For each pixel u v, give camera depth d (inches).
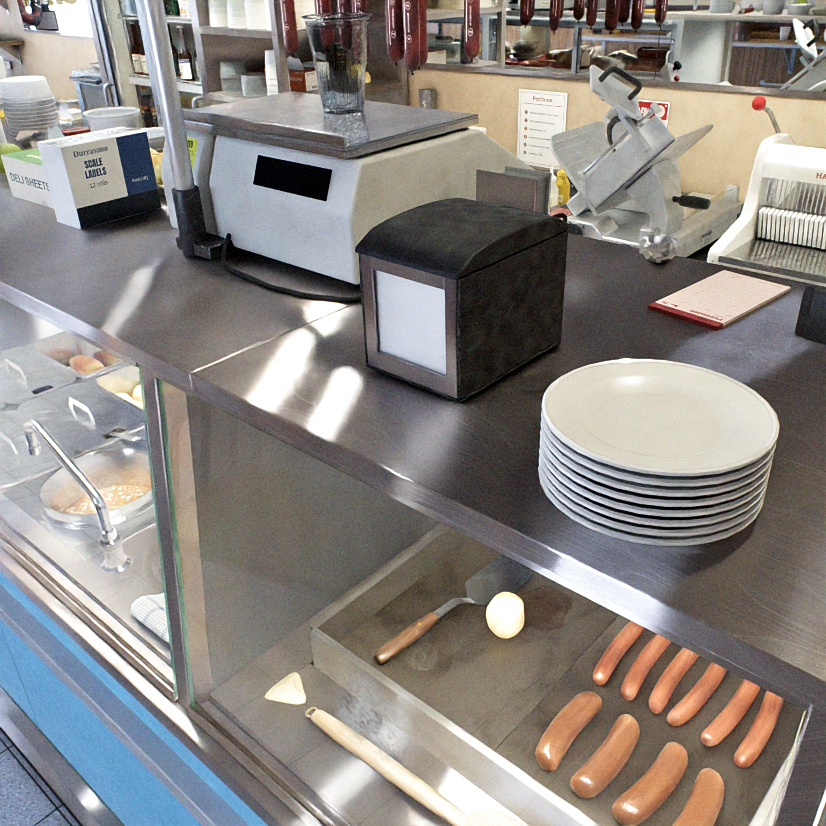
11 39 226.91
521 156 131.83
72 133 73.03
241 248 44.61
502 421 28.75
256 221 42.58
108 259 45.35
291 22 113.28
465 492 25.07
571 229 97.64
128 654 48.81
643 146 88.45
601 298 38.39
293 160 39.82
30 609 62.97
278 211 41.02
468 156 42.64
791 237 90.98
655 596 20.88
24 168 55.05
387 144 38.48
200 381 32.45
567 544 22.77
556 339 33.53
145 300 39.83
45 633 61.48
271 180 40.81
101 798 73.02
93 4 148.05
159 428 38.12
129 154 51.43
